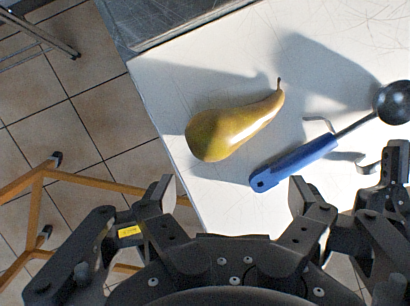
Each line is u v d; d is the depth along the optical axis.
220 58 0.343
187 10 0.273
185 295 0.060
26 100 1.223
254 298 0.057
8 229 1.372
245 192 0.391
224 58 0.343
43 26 1.153
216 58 0.343
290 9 0.333
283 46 0.344
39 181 1.108
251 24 0.335
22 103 1.225
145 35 0.276
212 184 0.385
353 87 0.362
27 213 1.357
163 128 0.361
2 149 1.271
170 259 0.095
